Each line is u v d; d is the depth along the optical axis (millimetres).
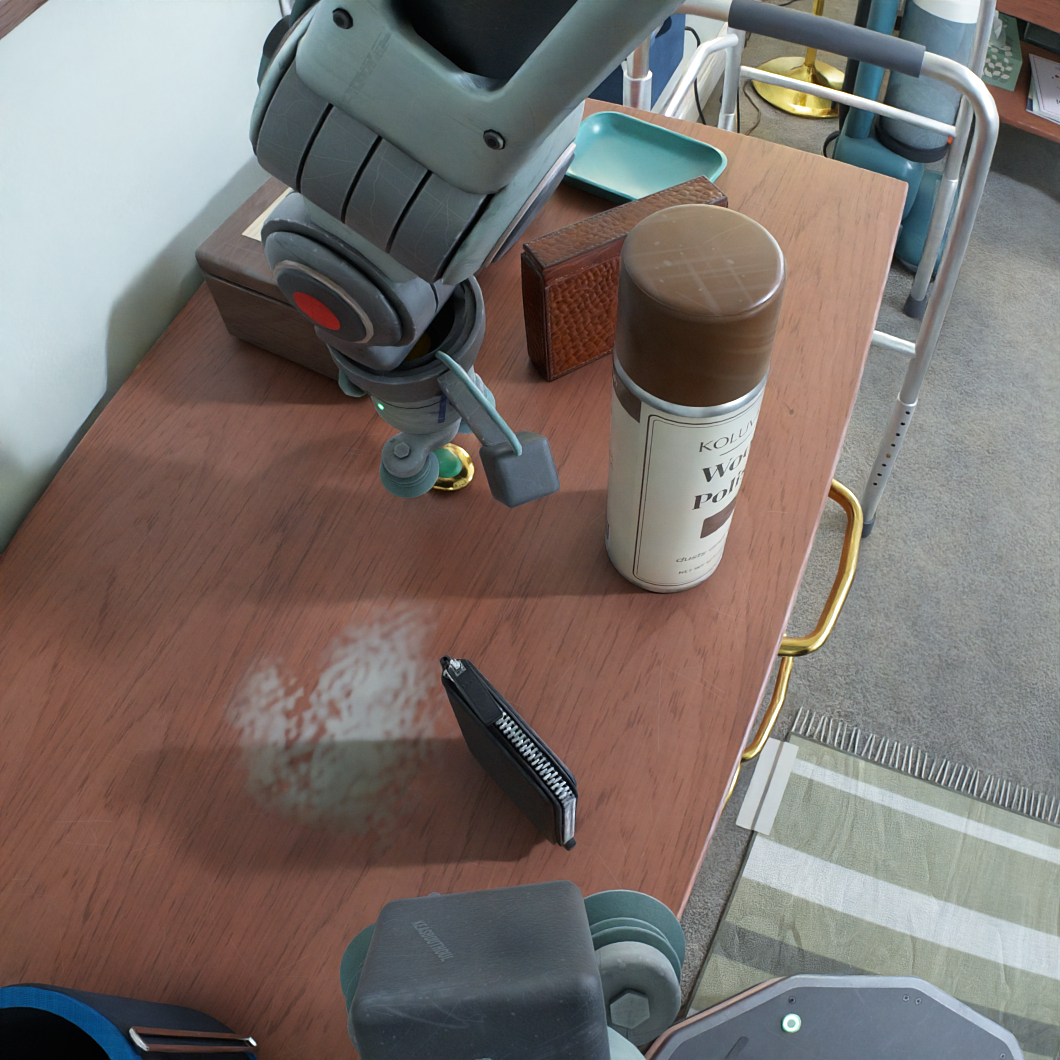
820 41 820
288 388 599
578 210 667
